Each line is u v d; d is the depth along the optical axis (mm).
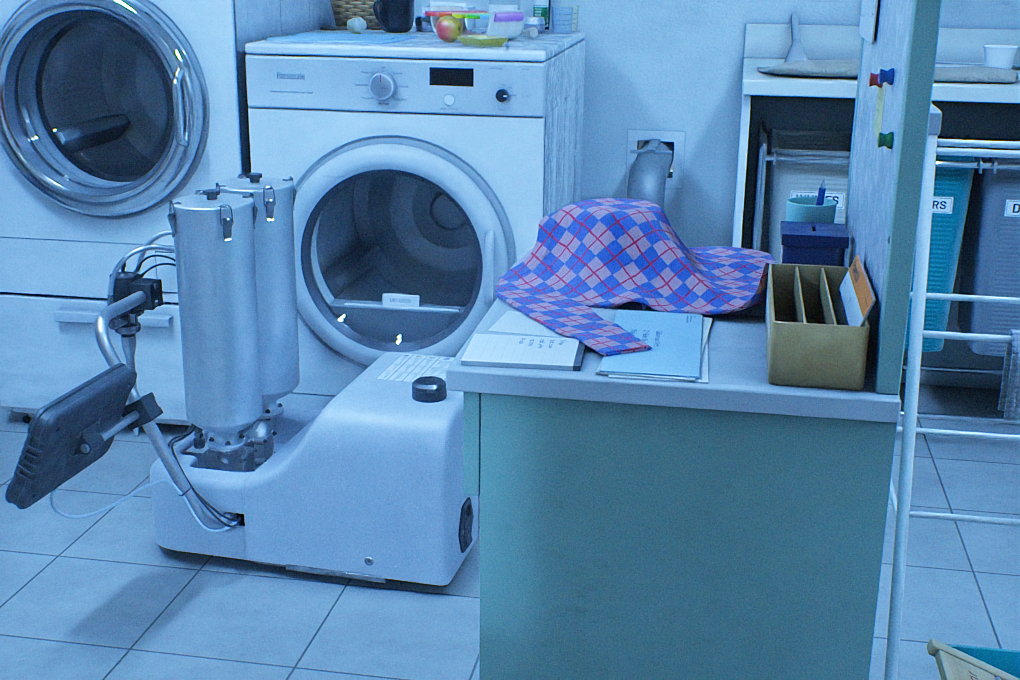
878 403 1301
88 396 2178
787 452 1349
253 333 2511
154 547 2635
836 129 3515
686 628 1431
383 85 2813
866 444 1331
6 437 3206
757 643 1421
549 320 1539
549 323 1527
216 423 2513
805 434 1340
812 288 1558
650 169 3301
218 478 2513
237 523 2495
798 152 3091
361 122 2875
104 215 3023
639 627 1441
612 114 3613
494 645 1482
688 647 1438
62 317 3127
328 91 2863
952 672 1861
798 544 1378
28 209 3086
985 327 3155
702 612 1422
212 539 2536
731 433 1354
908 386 1592
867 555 1367
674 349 1433
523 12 3019
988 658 1966
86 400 2168
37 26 2908
